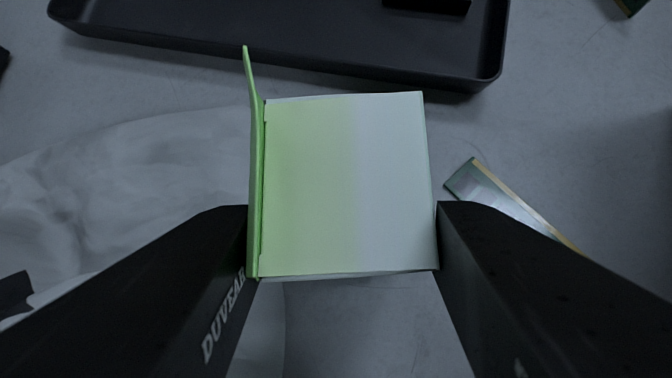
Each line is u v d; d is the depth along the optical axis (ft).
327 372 0.762
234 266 0.281
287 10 0.975
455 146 0.860
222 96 0.941
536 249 0.258
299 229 0.343
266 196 0.355
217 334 0.242
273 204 0.352
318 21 0.959
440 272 0.336
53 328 0.196
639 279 0.759
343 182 0.352
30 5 1.063
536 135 0.851
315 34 0.950
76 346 0.183
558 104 0.865
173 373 0.180
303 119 0.374
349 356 0.766
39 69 1.006
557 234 0.782
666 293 0.749
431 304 0.778
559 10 0.926
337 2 0.969
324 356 0.770
